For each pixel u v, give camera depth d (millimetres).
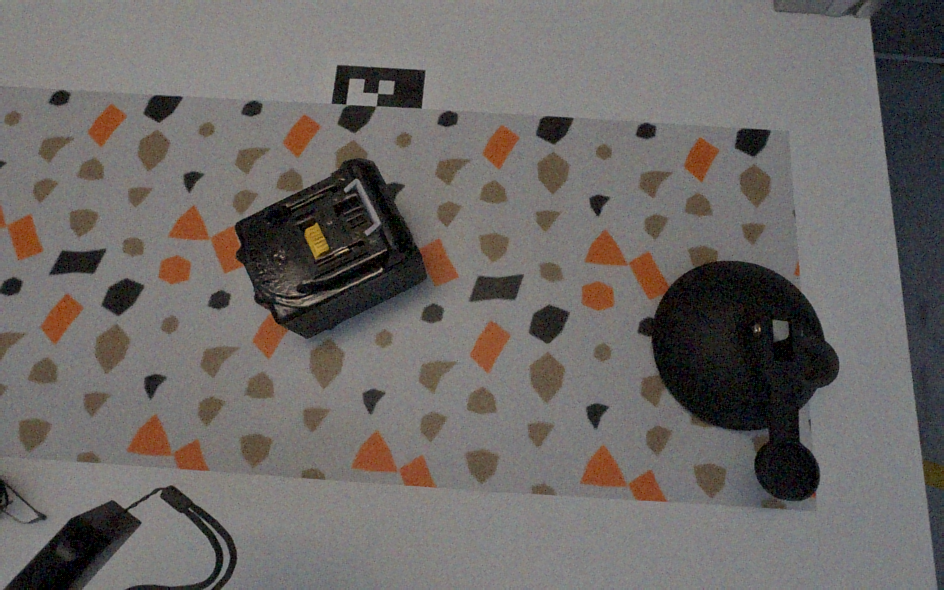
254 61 441
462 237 406
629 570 356
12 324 392
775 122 429
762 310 350
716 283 366
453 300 396
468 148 423
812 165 420
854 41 445
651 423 376
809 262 403
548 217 410
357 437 374
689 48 444
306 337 383
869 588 353
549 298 396
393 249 323
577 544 360
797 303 359
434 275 400
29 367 385
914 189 1296
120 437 374
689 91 435
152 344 389
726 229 408
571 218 410
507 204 412
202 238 406
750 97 434
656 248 404
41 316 393
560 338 389
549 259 402
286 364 385
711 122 429
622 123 427
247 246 336
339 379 383
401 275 358
